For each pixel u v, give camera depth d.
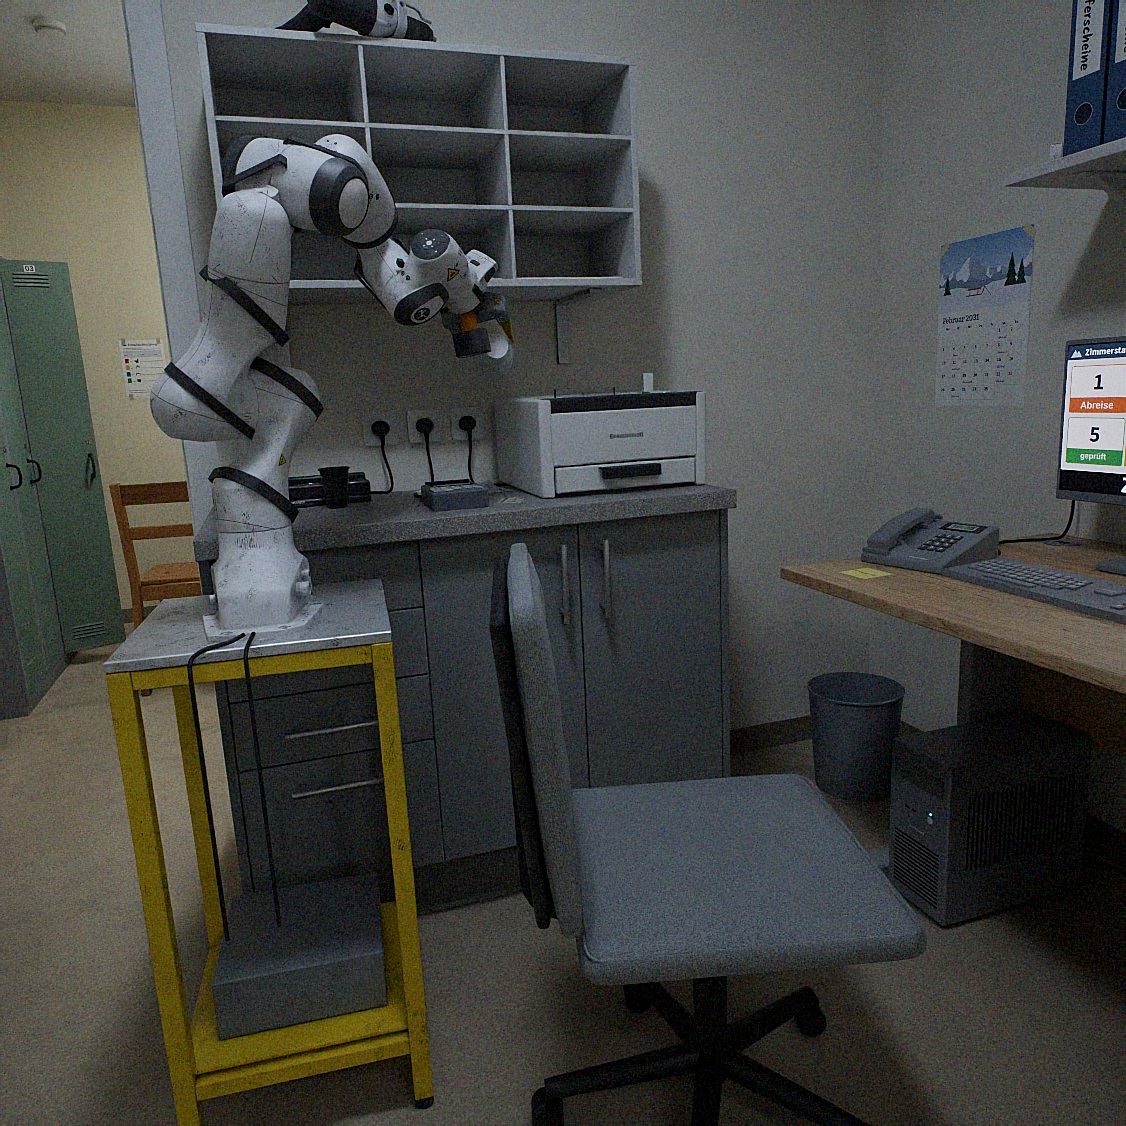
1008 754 1.723
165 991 1.230
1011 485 2.128
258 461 1.281
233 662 1.172
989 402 2.163
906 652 2.563
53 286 3.632
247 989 1.331
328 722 1.684
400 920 1.300
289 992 1.349
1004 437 2.133
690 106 2.233
